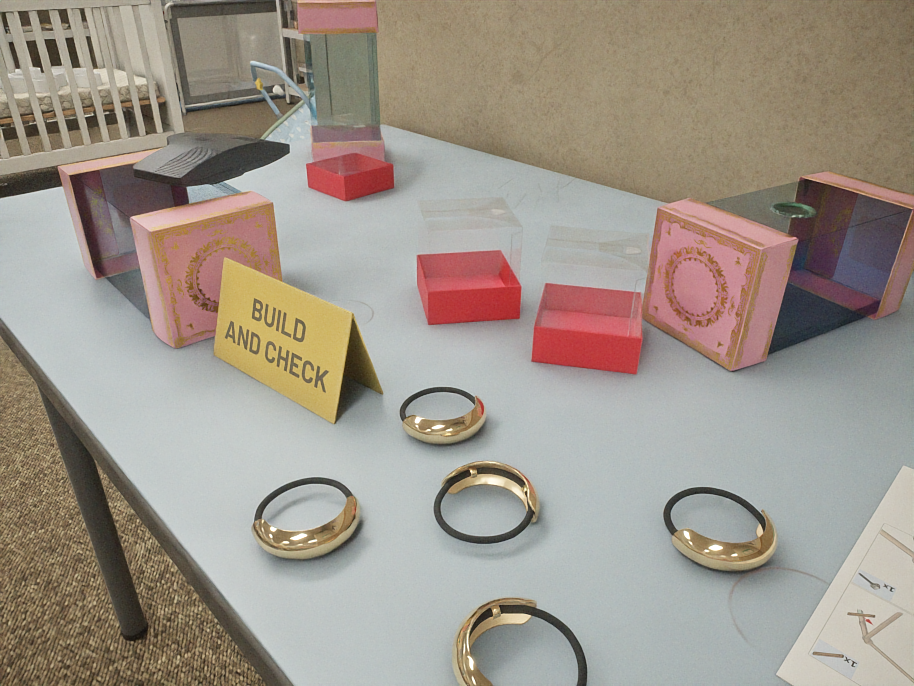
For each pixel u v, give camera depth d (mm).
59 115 2938
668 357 551
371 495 412
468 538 372
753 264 491
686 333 563
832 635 331
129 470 430
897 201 571
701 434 466
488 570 364
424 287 599
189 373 526
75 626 1195
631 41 861
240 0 4572
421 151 1077
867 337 581
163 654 1150
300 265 700
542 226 800
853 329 593
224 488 417
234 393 503
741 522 395
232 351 533
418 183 937
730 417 482
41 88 2939
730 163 822
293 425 471
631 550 377
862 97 700
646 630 333
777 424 476
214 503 406
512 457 444
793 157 768
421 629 333
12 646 1161
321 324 469
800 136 755
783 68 744
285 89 4890
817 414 486
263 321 506
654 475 430
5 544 1355
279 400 496
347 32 911
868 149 711
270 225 569
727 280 514
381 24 1184
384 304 627
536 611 330
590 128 948
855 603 347
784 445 456
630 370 528
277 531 363
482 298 589
